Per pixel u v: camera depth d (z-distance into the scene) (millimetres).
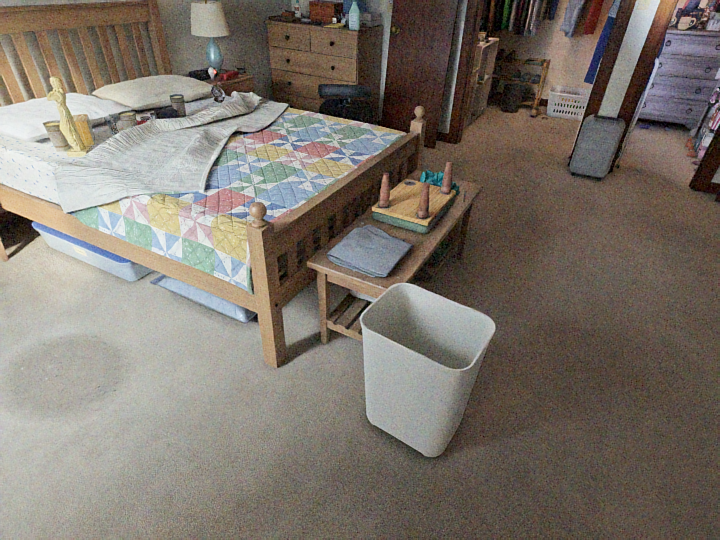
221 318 2169
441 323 1601
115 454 1583
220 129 2396
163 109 2598
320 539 1376
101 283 2360
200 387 1827
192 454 1589
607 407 1820
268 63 4362
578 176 3748
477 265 2619
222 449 1607
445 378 1323
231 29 3853
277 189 1958
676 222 3133
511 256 2711
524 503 1489
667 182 3694
